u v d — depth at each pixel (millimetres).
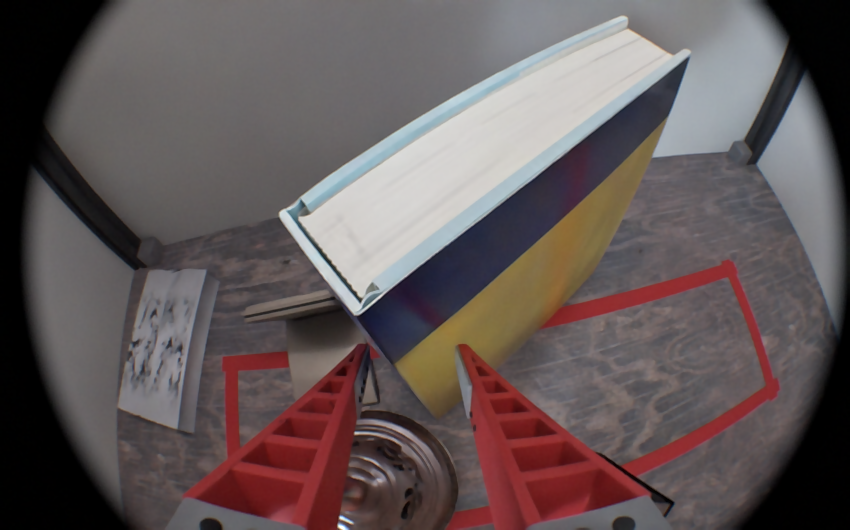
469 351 146
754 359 269
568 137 105
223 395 304
